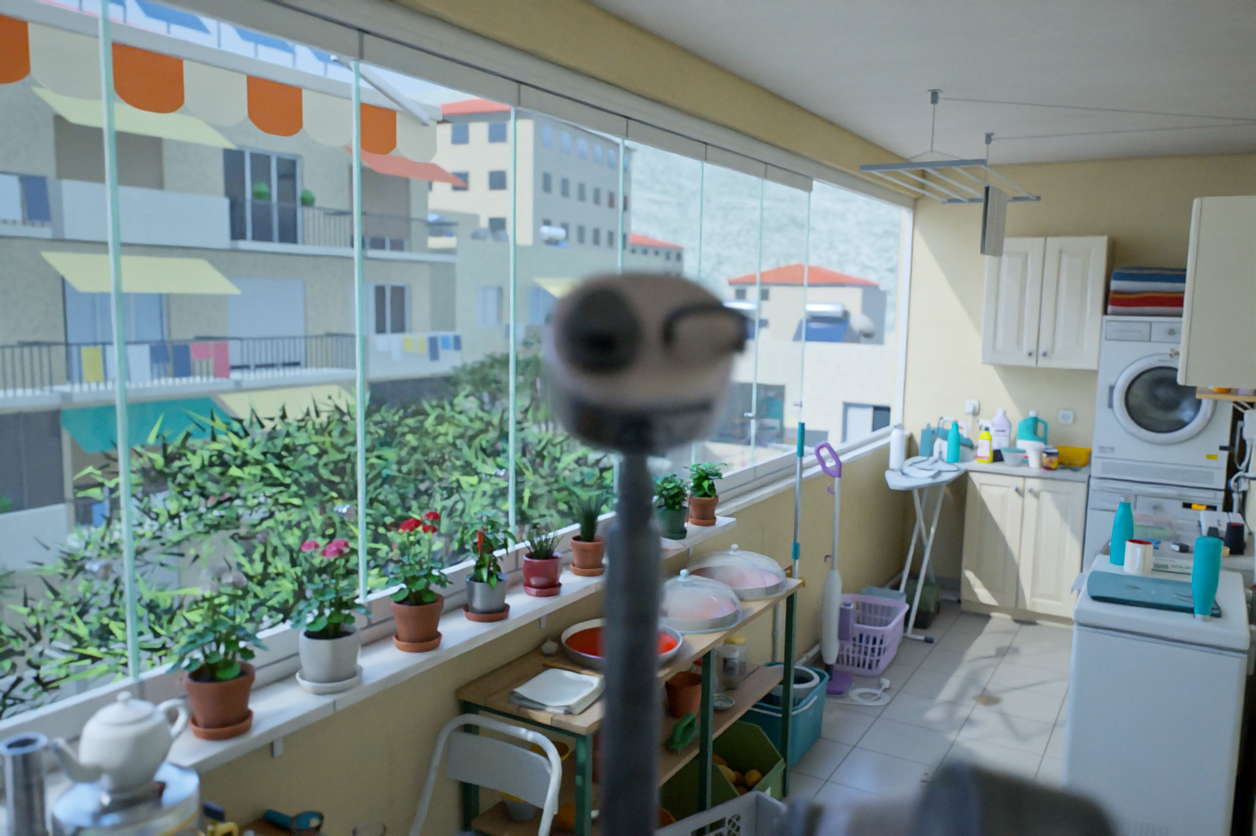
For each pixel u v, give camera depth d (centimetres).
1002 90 373.6
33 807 127.0
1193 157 521.8
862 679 462.8
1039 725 416.0
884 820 66.8
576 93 277.5
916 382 608.2
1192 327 282.0
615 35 284.4
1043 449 540.6
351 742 215.0
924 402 606.9
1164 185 529.9
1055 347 536.4
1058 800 53.7
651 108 314.5
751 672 348.8
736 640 342.6
